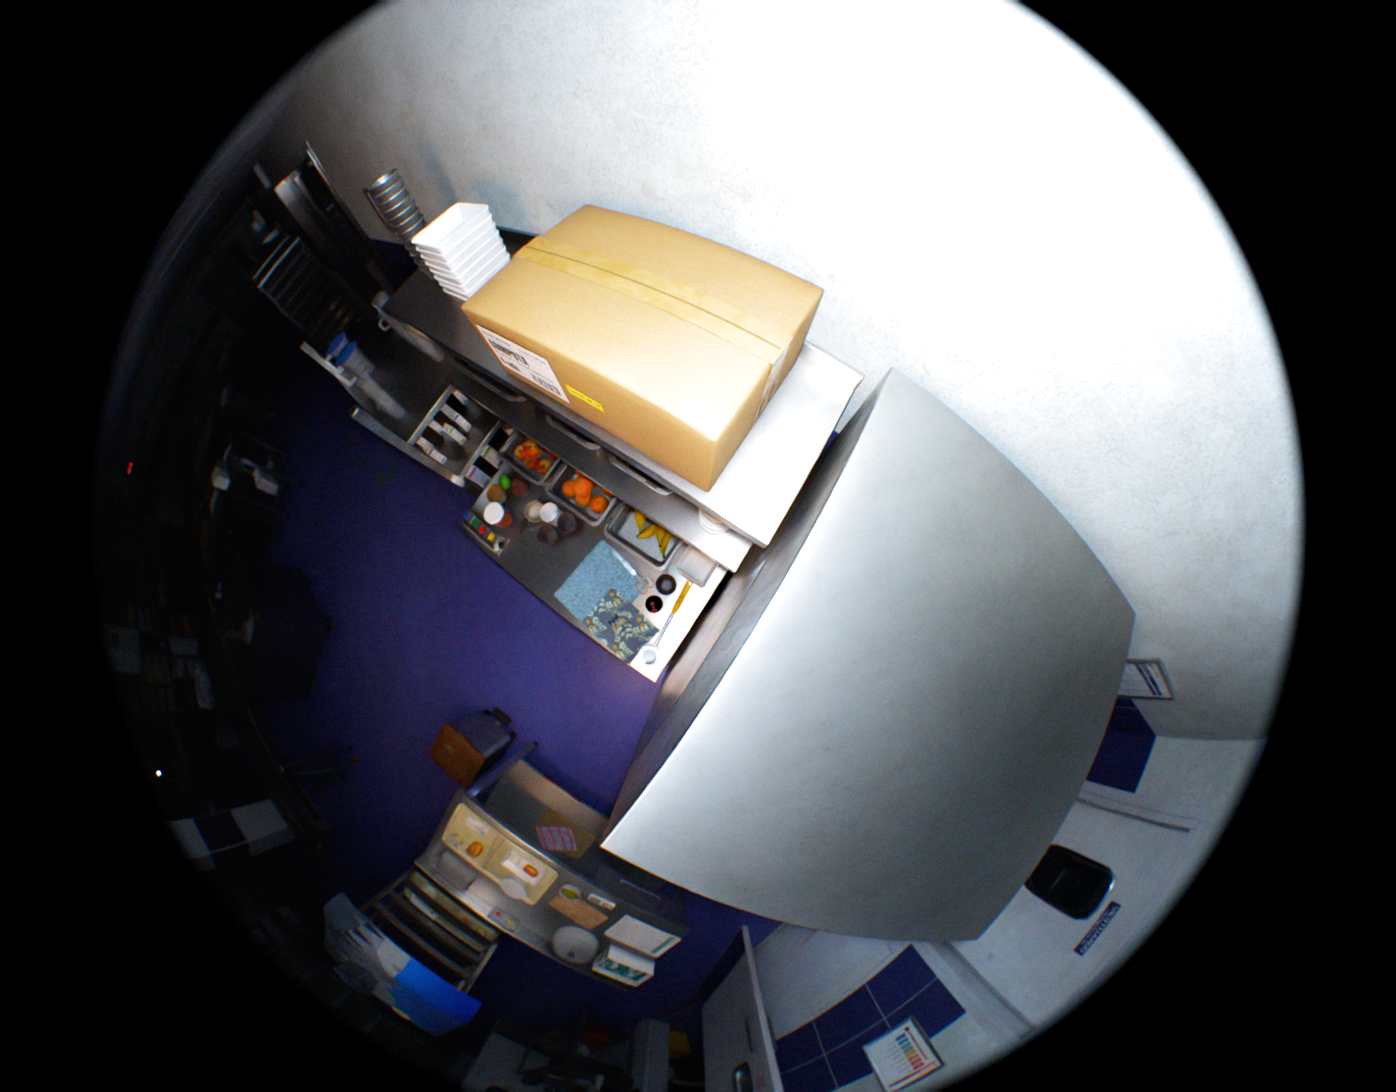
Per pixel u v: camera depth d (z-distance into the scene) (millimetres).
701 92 212
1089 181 76
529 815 1612
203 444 1507
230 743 1022
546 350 360
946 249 253
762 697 335
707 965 1535
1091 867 1141
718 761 320
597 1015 1237
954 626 350
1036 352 268
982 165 148
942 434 403
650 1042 918
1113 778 575
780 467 493
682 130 270
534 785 1662
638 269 376
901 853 287
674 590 1273
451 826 1064
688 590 1332
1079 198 99
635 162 340
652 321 357
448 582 2198
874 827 298
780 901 276
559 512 1331
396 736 1916
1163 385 143
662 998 1384
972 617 353
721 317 359
